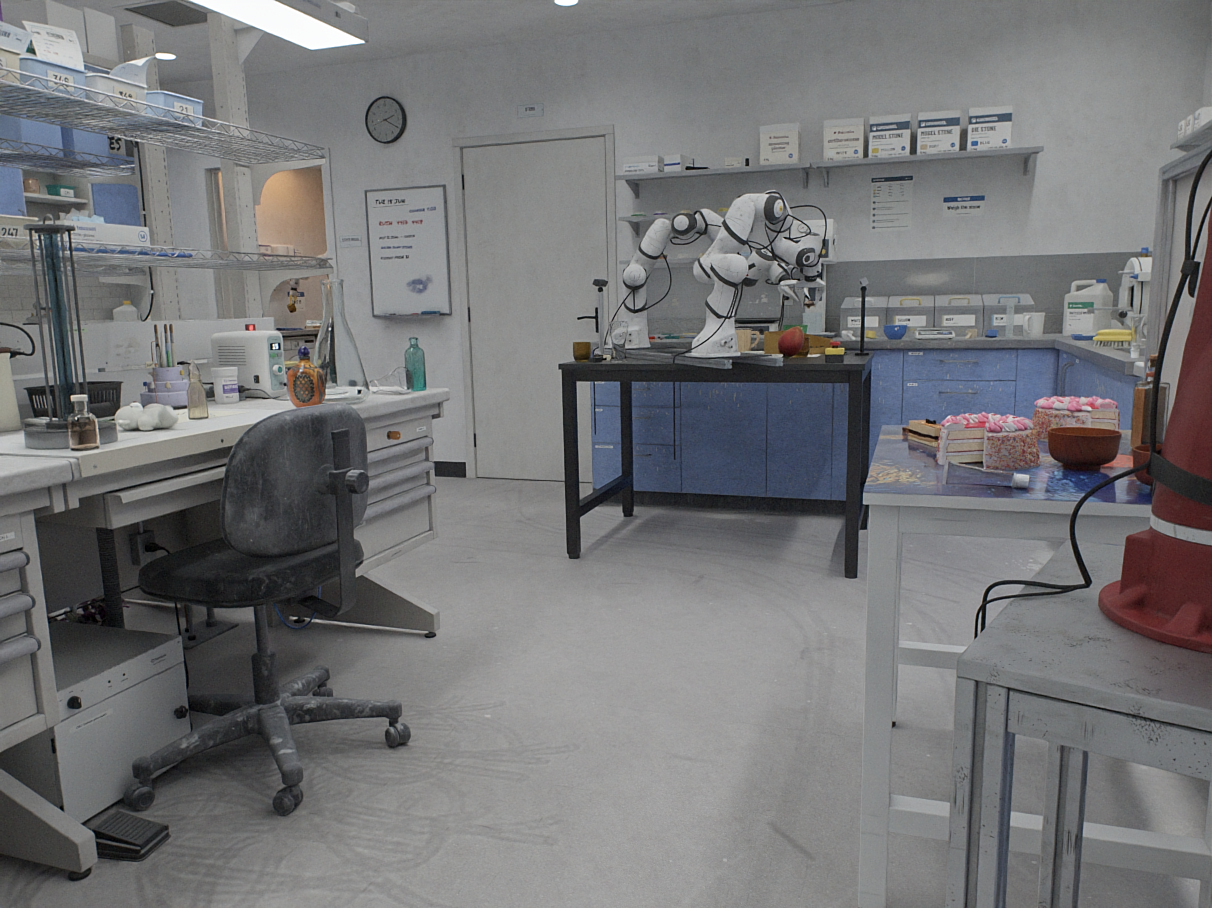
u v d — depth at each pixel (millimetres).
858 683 2640
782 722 2406
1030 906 1661
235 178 2960
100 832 1873
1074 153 4542
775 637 3015
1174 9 4312
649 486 4894
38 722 1642
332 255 5997
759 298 5155
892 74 4750
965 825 759
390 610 3109
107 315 6423
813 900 1690
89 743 1977
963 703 745
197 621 3291
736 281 3499
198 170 6227
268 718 2180
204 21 4870
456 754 2271
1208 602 764
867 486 1546
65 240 2050
